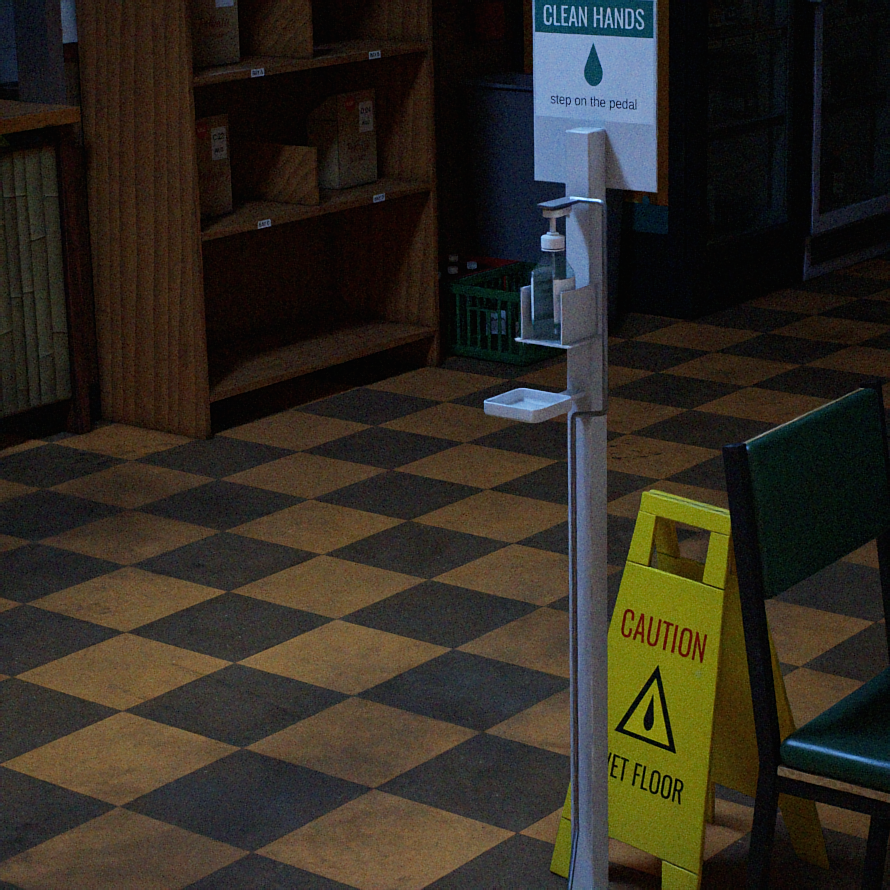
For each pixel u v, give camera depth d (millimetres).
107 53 6085
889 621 3286
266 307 6872
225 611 4884
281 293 6915
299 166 6424
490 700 4375
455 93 7448
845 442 3129
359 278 7031
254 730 4258
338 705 4366
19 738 4245
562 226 7286
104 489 5764
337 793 3982
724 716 3681
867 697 3107
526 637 4696
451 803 3932
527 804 3922
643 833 3534
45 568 5182
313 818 3886
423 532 5377
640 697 3550
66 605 4941
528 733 4218
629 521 5425
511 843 3778
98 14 6074
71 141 6085
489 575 5072
